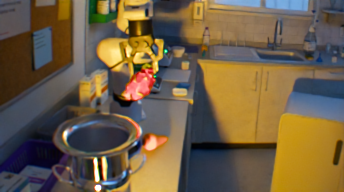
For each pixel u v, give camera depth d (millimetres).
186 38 2972
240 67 2488
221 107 2491
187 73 1974
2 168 650
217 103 2482
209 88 2459
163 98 1529
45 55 1006
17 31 814
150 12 820
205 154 2472
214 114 2486
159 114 1329
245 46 3079
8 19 762
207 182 2074
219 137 2512
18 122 822
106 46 1143
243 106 2523
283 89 2569
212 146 2582
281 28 2832
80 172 592
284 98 2579
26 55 873
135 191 774
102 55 1140
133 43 827
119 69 1161
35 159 797
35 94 945
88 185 585
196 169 2229
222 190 1997
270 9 3227
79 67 1377
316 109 1669
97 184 593
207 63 2439
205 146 2571
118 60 1158
